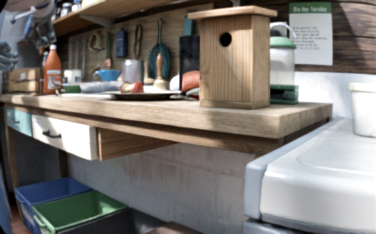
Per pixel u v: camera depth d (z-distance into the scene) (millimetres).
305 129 608
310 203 257
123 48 1353
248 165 297
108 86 1009
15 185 1547
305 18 863
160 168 1341
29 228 1510
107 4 1168
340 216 238
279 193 277
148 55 1240
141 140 971
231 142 528
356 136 451
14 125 1353
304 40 876
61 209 1462
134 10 1306
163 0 1150
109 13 1337
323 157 319
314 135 460
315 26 846
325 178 252
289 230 283
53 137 928
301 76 901
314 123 672
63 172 1860
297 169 276
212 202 1171
